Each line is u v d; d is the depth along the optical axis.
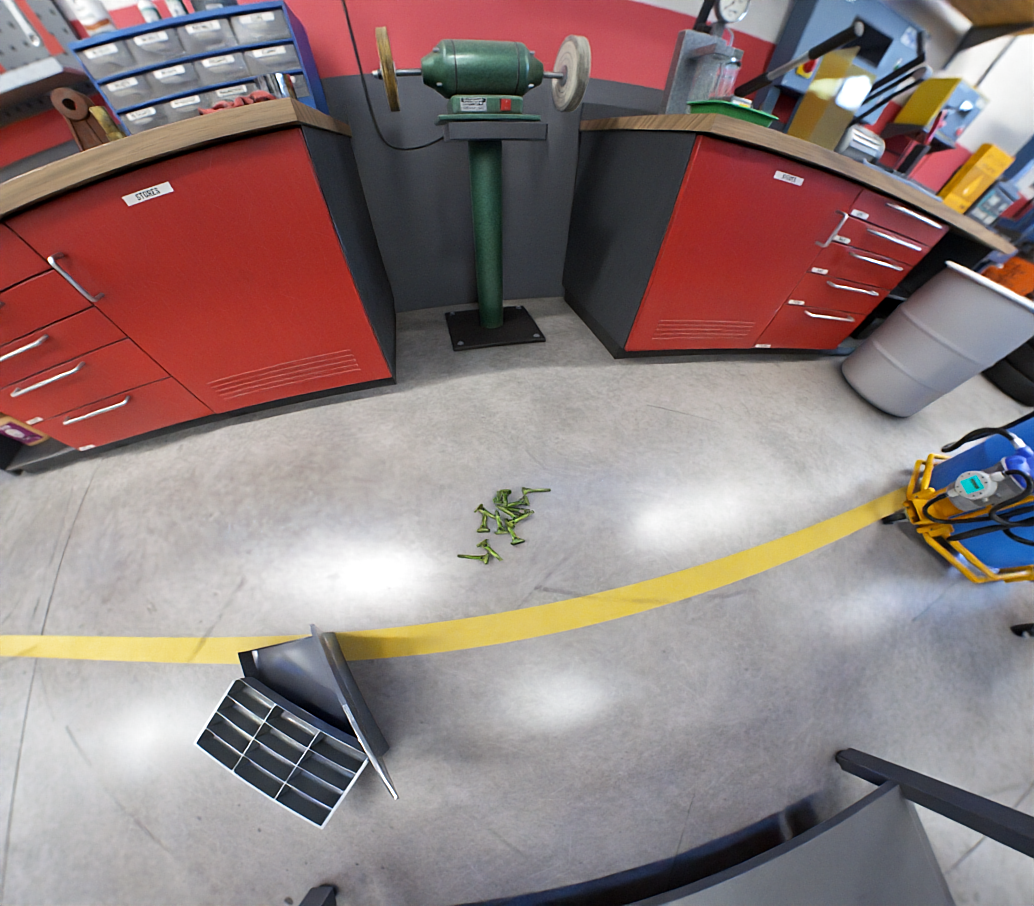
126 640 0.533
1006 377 1.306
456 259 1.139
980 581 0.556
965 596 0.594
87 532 0.698
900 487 0.844
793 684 0.531
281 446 0.909
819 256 0.672
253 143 0.281
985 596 0.583
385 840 0.344
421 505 0.809
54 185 0.197
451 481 0.849
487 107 0.435
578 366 1.115
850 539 0.741
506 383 1.057
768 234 0.608
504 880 0.301
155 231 0.348
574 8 0.321
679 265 0.711
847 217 0.505
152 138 0.206
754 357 1.217
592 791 0.424
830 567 0.697
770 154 0.395
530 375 1.082
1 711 0.339
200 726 0.444
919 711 0.430
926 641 0.537
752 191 0.488
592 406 1.005
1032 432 0.427
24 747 0.306
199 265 0.449
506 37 0.382
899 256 0.646
